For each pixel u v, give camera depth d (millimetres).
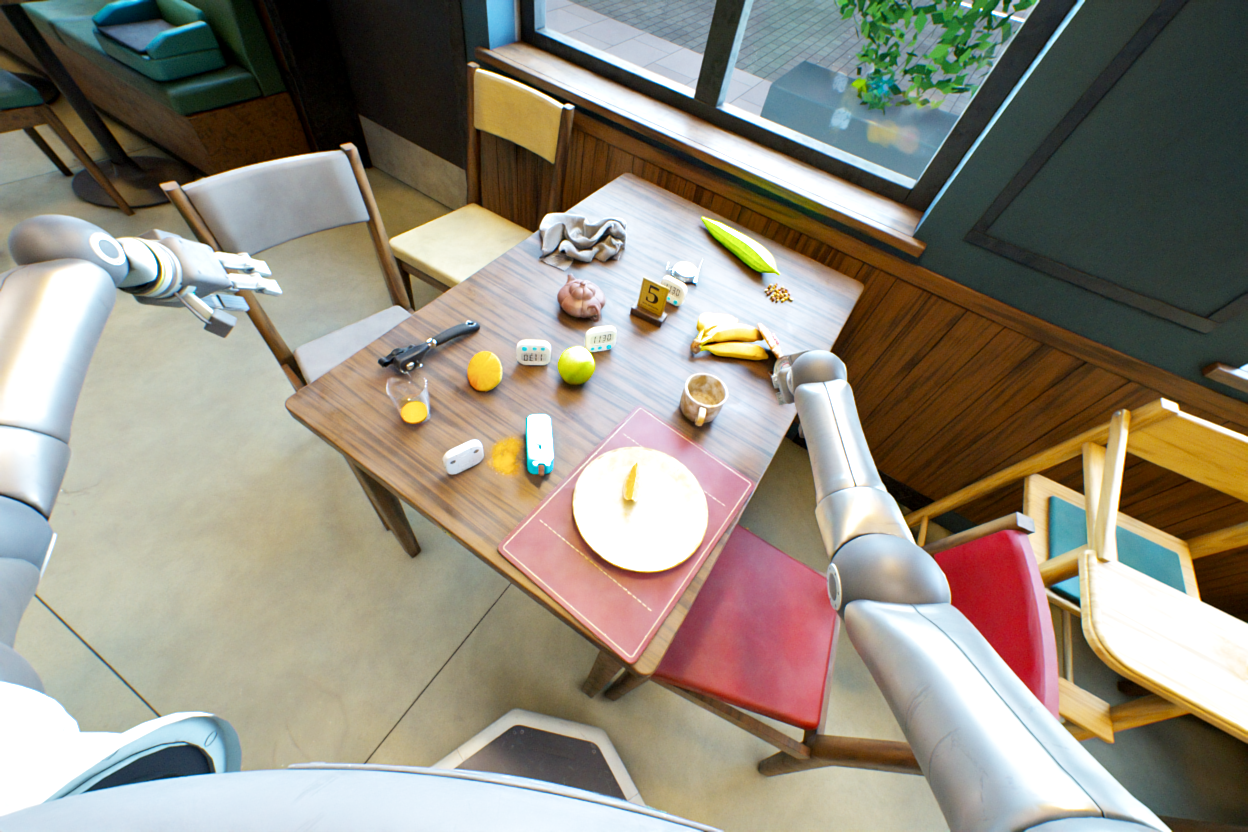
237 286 667
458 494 813
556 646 1389
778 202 1378
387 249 1357
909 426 1602
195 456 1573
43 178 2224
